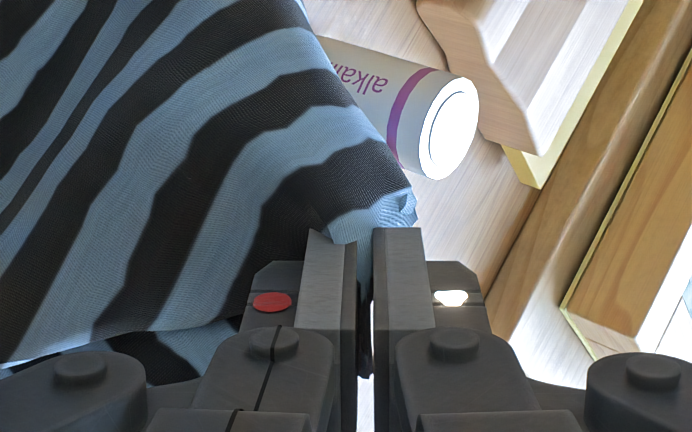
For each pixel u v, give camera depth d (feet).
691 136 1.452
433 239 1.227
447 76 0.824
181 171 0.490
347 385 0.375
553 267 1.391
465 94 0.837
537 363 1.461
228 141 0.480
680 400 0.310
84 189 0.516
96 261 0.502
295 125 0.489
